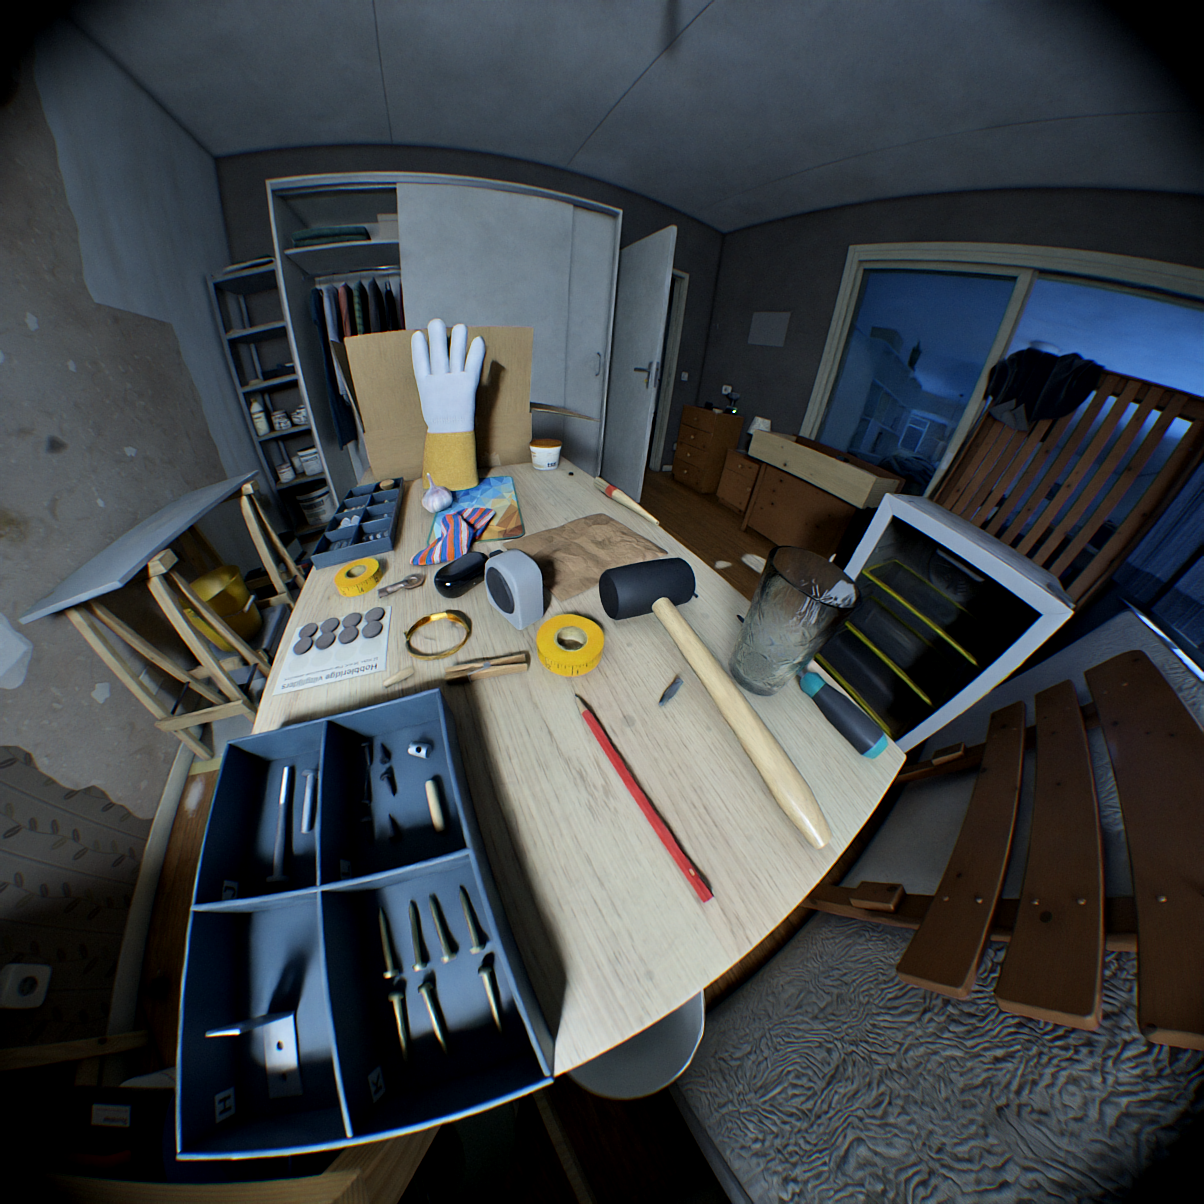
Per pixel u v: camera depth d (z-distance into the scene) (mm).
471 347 423
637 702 247
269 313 1069
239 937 76
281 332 1099
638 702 247
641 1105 240
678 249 1802
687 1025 281
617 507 549
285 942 85
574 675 263
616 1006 93
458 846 150
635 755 211
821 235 1176
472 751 204
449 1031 75
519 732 220
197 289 609
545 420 1923
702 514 2438
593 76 483
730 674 273
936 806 515
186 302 574
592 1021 87
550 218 1086
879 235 897
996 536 1407
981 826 297
